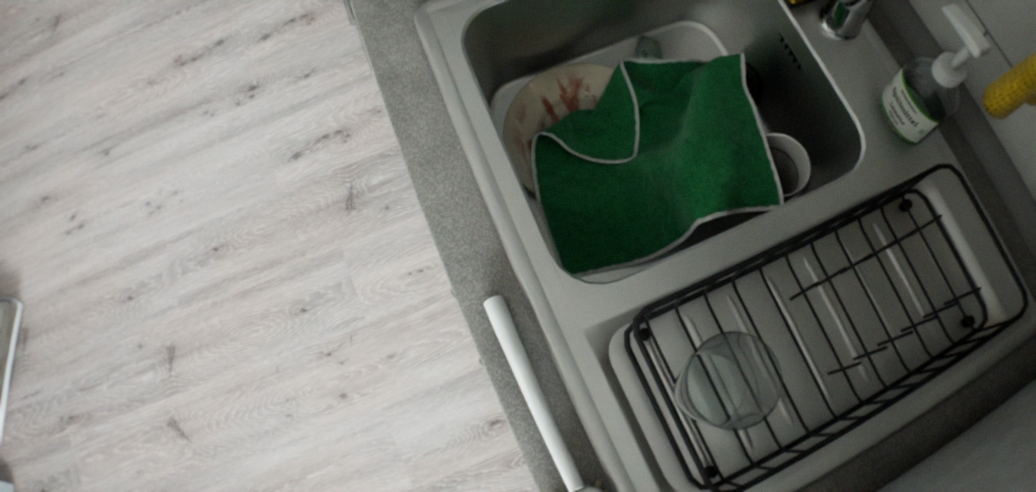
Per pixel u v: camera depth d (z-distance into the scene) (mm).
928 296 645
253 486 1310
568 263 804
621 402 597
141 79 1657
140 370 1374
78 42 1685
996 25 650
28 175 1519
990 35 666
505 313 603
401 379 1438
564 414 590
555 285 632
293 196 1574
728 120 778
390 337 1471
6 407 1282
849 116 732
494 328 601
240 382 1395
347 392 1415
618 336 625
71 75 1643
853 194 690
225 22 1742
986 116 714
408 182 1612
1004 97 513
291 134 1633
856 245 676
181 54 1695
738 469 585
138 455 1298
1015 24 625
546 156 844
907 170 706
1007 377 628
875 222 687
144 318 1422
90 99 1621
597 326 621
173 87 1655
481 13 746
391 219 1574
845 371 612
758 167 760
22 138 1557
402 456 1374
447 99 694
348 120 1660
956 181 706
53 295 1410
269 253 1516
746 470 568
